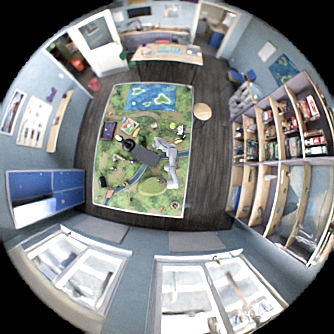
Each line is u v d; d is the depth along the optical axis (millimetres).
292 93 424
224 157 2011
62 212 1445
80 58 1512
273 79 703
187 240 1563
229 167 2021
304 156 444
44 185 829
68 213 1604
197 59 1192
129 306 362
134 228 1835
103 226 1579
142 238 1559
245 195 1536
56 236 864
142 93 1046
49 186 930
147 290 604
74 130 1653
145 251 1246
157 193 1044
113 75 1865
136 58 1158
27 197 490
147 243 1445
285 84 415
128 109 1046
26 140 522
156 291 631
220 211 2042
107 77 1860
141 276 785
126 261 1014
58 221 1184
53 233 842
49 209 863
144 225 2000
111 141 1056
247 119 1428
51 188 971
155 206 1090
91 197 1949
